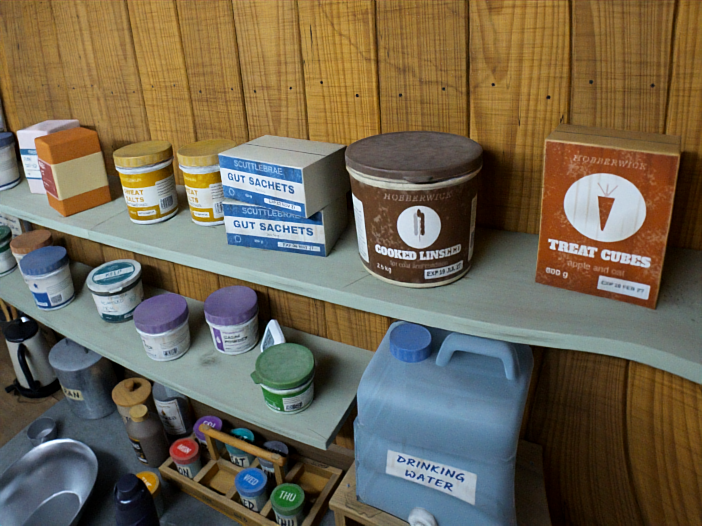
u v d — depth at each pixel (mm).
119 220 897
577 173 512
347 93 793
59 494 1036
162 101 1019
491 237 702
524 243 674
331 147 713
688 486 688
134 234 831
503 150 692
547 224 550
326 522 924
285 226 705
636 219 474
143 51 1007
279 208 682
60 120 1117
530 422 783
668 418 667
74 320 1085
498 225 726
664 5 534
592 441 733
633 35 563
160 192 855
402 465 620
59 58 1162
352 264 668
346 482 739
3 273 1296
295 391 758
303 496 901
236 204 730
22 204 1025
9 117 1365
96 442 1174
